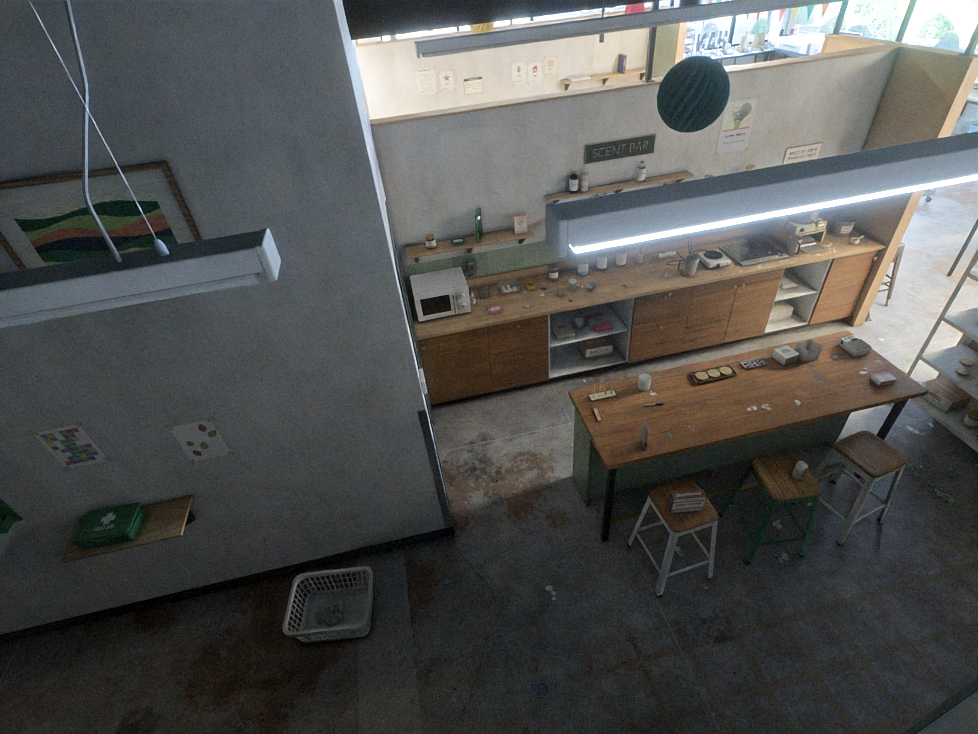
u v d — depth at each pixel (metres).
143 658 3.326
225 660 3.273
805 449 4.159
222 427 2.775
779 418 3.229
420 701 3.003
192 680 3.198
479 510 3.975
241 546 3.405
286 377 2.666
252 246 0.859
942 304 5.463
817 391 3.380
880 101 4.530
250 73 1.841
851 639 3.062
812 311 5.147
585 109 4.039
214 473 2.963
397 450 3.168
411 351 2.735
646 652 3.102
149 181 1.974
